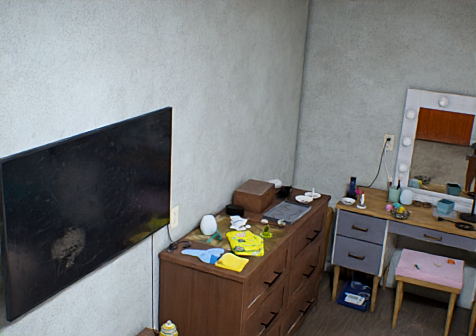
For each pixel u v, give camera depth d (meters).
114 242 2.412
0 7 1.825
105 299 2.631
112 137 2.269
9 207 1.860
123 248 2.479
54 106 2.116
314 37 4.281
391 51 4.068
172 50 2.741
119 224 2.420
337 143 4.411
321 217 3.841
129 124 2.352
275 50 3.837
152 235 2.761
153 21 2.563
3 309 2.078
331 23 4.201
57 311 2.346
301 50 4.268
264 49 3.677
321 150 4.482
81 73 2.212
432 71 3.984
